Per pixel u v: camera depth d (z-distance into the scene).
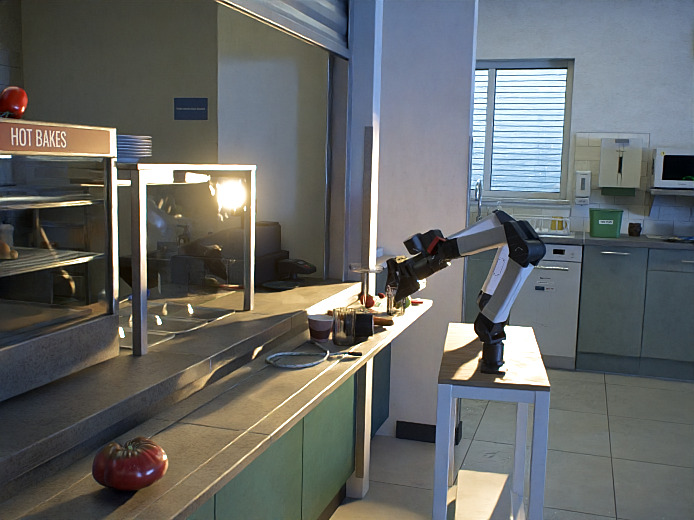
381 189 3.674
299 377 1.810
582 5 5.349
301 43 2.941
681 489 3.257
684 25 5.170
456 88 3.512
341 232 2.973
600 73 5.364
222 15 3.027
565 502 3.102
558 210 5.546
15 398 1.427
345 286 2.832
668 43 5.212
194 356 1.766
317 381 1.780
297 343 2.150
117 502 1.128
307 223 3.019
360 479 3.076
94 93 4.091
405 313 2.626
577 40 5.385
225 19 3.025
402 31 3.557
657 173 4.970
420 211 3.628
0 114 1.449
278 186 3.038
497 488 2.622
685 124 5.238
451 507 2.693
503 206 5.672
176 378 1.621
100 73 4.066
